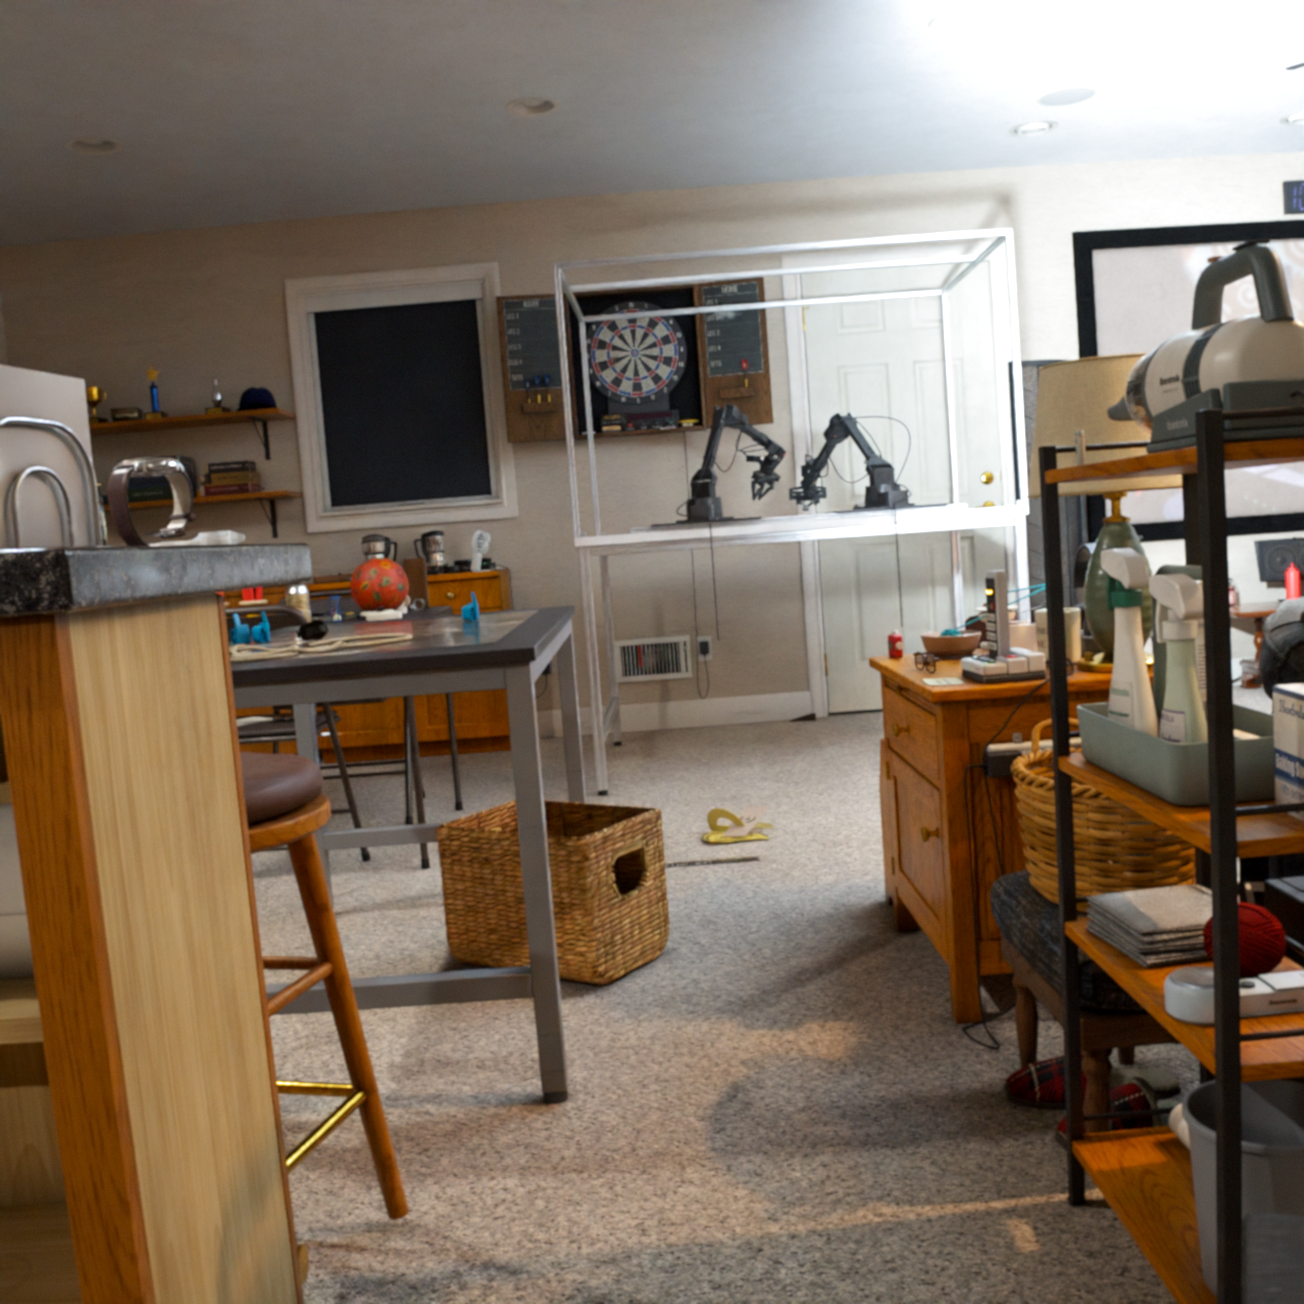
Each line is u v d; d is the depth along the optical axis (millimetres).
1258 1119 1326
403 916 3186
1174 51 4372
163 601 928
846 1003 2389
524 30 3836
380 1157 1670
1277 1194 1189
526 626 2491
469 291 5808
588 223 5784
